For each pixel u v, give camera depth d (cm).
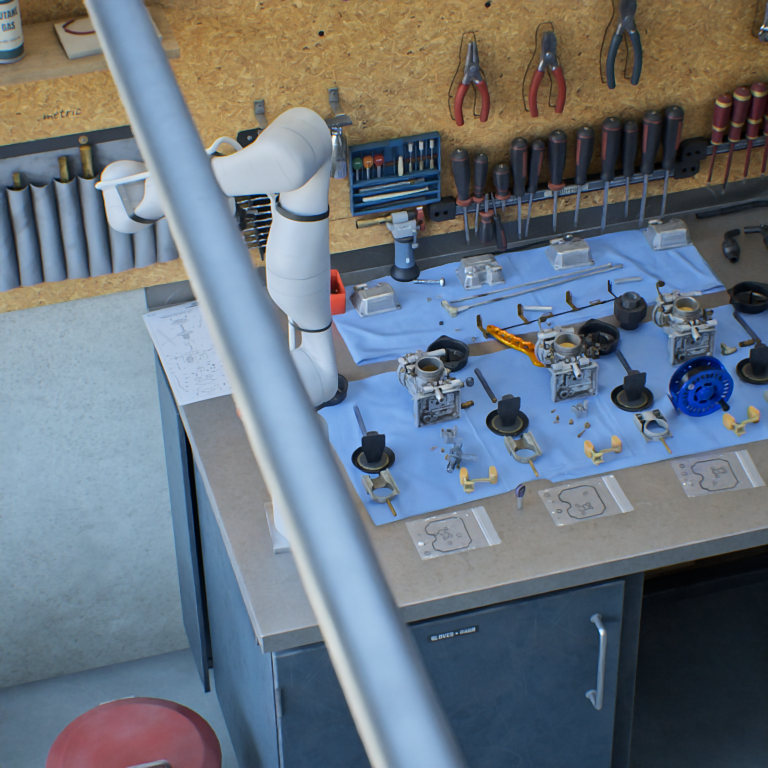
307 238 306.8
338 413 367.1
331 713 346.8
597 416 365.4
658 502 348.6
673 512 346.7
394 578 335.8
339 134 369.1
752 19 387.2
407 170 385.8
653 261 399.8
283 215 306.8
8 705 437.5
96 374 399.1
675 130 392.4
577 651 354.5
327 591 53.2
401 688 50.3
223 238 64.5
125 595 435.2
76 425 405.0
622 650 361.0
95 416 405.0
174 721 372.9
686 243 403.0
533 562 338.2
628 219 409.6
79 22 345.2
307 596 333.0
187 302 392.2
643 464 355.8
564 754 369.9
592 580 339.7
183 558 415.5
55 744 370.8
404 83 374.7
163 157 68.4
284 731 346.3
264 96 368.3
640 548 340.3
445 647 344.9
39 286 379.1
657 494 350.1
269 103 369.4
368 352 379.1
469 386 371.9
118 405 405.0
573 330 369.4
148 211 312.8
